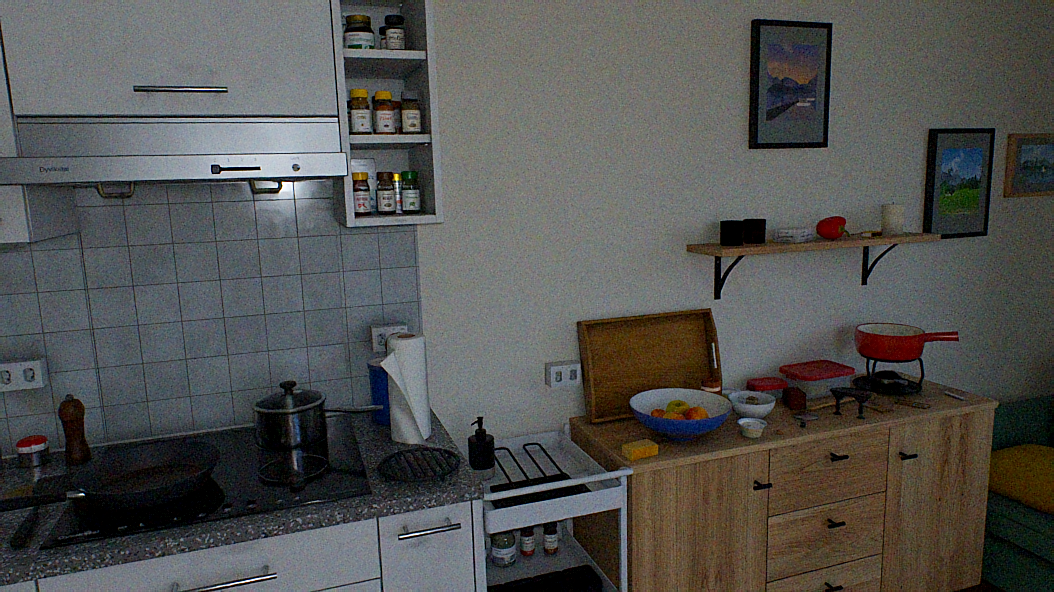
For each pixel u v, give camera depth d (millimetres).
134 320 1758
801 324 2463
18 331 1679
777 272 2397
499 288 2074
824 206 2423
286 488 1471
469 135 1979
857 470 2084
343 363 1946
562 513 1722
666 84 2158
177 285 1779
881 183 2491
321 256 1885
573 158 2092
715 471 1911
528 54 2001
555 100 2048
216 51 1421
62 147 1374
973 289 2715
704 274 2302
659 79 2148
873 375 2327
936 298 2658
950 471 2215
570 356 2183
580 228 2132
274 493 1449
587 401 2140
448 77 1936
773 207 2354
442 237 1995
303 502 1403
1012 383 2864
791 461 1995
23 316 1678
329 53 1492
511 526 1680
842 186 2436
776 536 2017
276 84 1467
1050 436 2702
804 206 2395
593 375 2167
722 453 1902
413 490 1457
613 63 2091
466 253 2025
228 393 1857
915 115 2497
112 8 1352
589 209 2133
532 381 2153
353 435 1772
